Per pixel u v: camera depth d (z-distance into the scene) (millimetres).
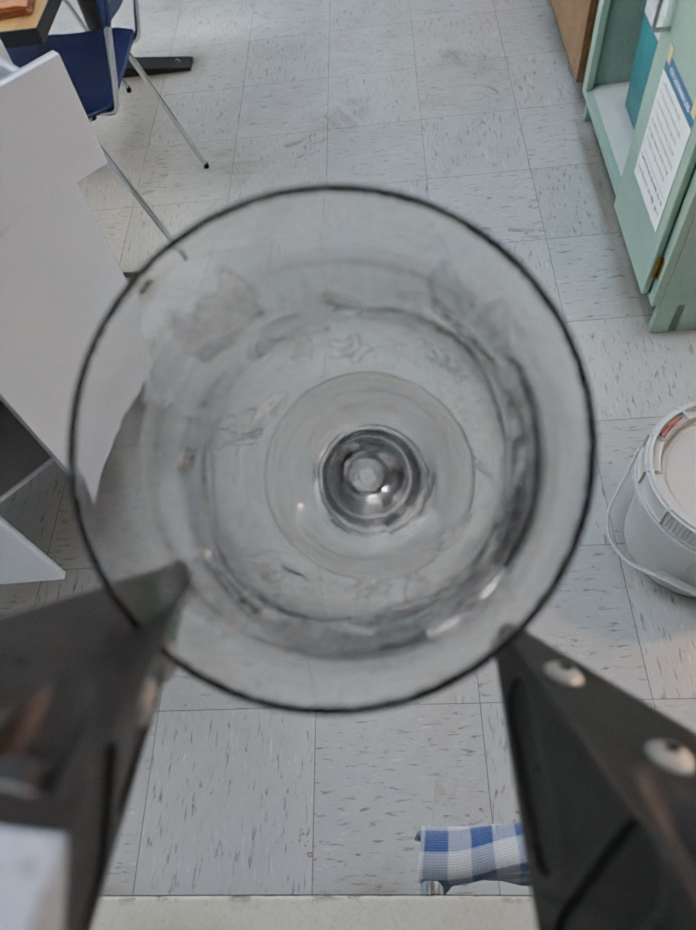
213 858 1174
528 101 2206
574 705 99
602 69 1986
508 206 1957
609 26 1889
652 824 75
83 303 1234
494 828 423
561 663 109
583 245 1843
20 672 78
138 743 97
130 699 77
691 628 1287
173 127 2351
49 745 71
